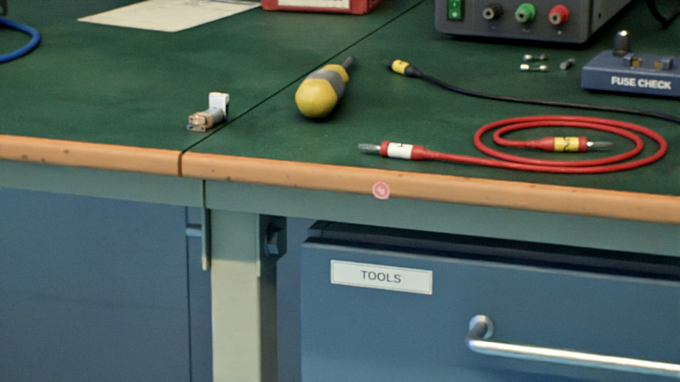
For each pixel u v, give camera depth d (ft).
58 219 6.784
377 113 3.975
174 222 6.620
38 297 6.918
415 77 4.331
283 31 4.892
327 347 3.857
